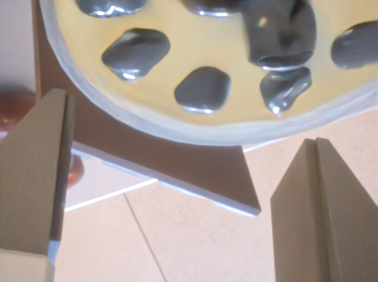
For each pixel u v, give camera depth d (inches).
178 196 62.98
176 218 64.32
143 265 66.84
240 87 7.76
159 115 7.79
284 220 6.24
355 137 62.19
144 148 9.84
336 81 7.93
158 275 67.80
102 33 7.09
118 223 63.69
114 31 7.10
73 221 62.86
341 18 7.44
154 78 7.51
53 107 5.65
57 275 66.02
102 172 15.87
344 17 7.44
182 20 7.15
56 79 9.85
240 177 10.56
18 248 4.84
